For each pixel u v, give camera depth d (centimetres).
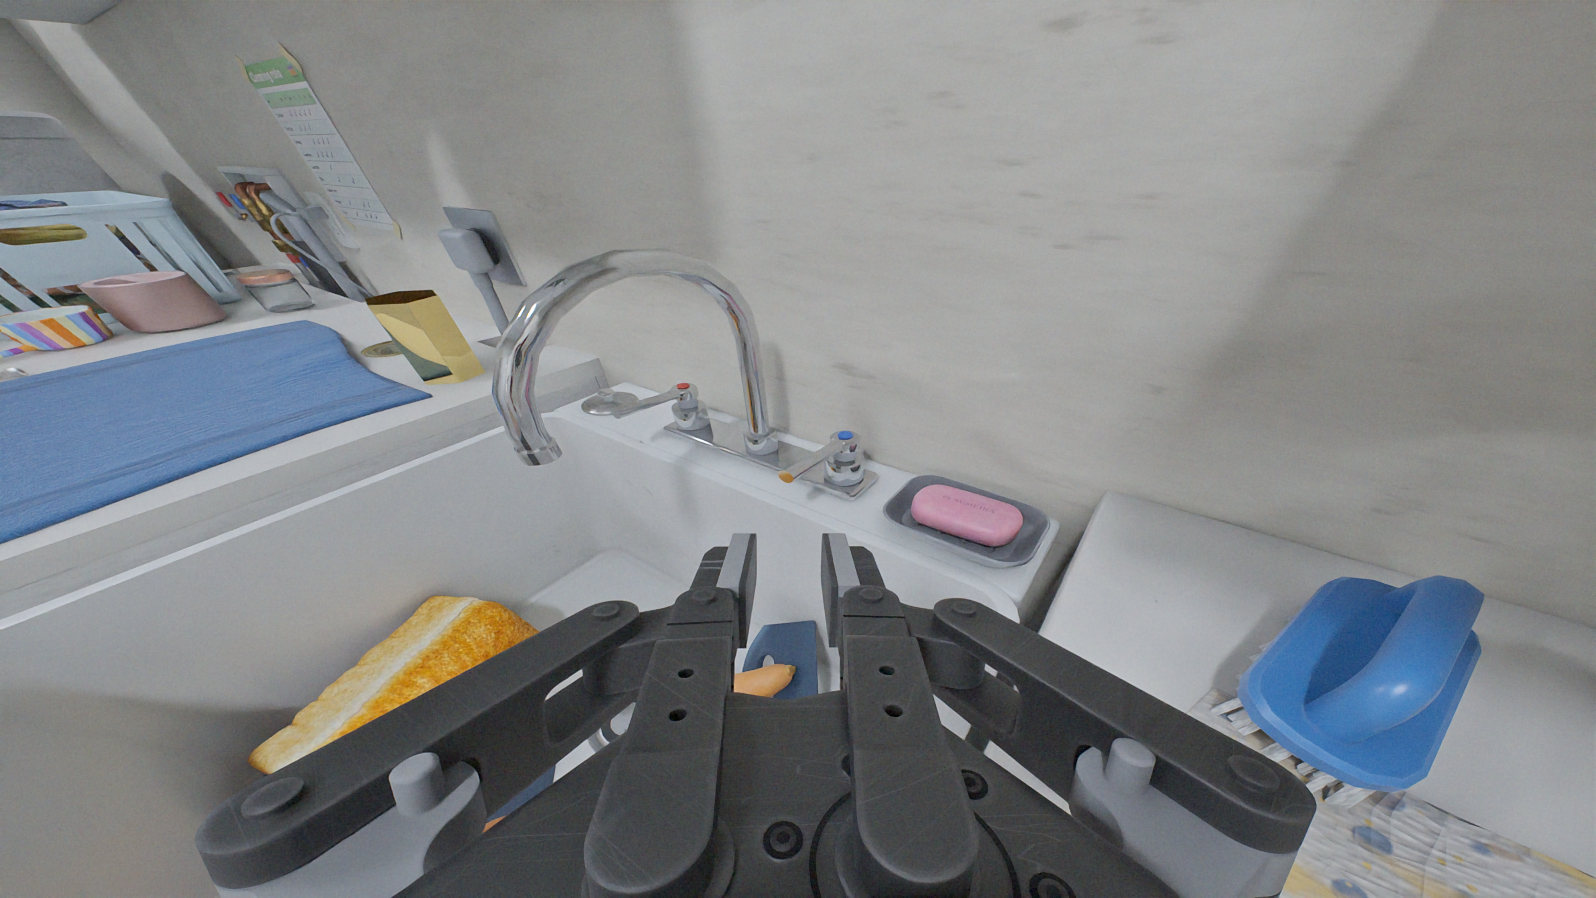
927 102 29.3
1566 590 27.9
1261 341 28.0
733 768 6.5
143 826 35.1
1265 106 22.4
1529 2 17.6
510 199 57.6
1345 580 27.1
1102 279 30.3
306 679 51.8
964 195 31.4
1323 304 25.6
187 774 42.6
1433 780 21.5
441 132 56.5
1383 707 18.3
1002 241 32.0
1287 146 22.8
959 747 6.9
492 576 64.5
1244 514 35.0
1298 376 28.2
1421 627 20.2
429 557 57.1
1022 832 5.7
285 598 47.7
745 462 52.0
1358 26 19.8
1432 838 19.4
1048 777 8.3
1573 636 27.5
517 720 7.9
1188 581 31.2
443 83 51.0
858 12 28.3
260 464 48.1
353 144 69.1
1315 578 31.3
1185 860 5.9
